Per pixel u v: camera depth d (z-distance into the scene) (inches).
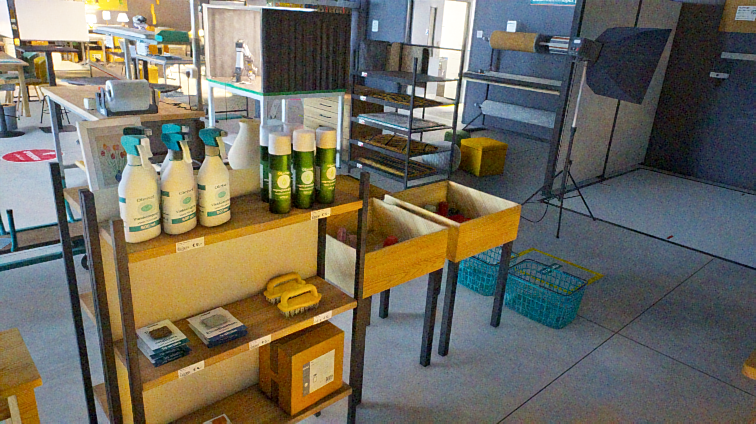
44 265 133.98
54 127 185.45
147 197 51.80
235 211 62.31
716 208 216.76
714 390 103.69
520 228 180.76
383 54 255.33
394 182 222.22
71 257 68.08
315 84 213.11
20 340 59.50
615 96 176.02
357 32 425.15
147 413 67.83
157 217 53.50
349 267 85.39
